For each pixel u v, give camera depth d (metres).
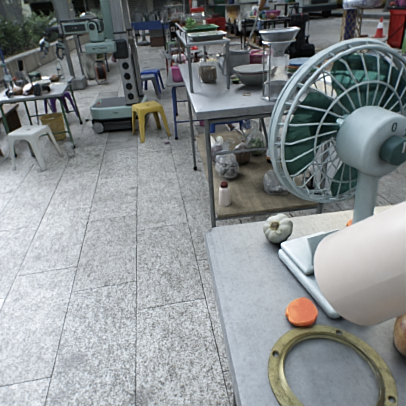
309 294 0.460
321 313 0.431
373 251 0.180
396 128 0.321
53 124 3.383
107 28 3.267
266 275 0.497
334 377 0.359
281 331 0.412
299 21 6.560
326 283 0.208
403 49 4.282
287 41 1.212
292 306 0.434
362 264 0.186
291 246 0.507
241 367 0.376
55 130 3.421
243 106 1.285
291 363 0.376
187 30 1.617
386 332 0.401
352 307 0.199
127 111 3.456
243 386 0.358
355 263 0.190
